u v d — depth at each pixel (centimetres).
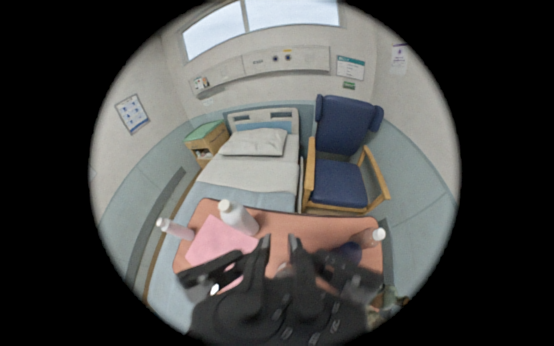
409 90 24.5
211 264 5.2
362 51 40.4
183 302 18.7
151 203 86.3
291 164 80.6
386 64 32.4
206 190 72.2
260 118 113.2
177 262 24.0
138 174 69.0
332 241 28.3
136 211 62.1
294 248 8.5
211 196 67.5
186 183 151.9
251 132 102.5
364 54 41.9
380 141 72.2
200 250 28.9
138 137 63.1
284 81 88.3
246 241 31.7
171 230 23.1
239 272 6.6
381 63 37.0
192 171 164.4
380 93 56.3
